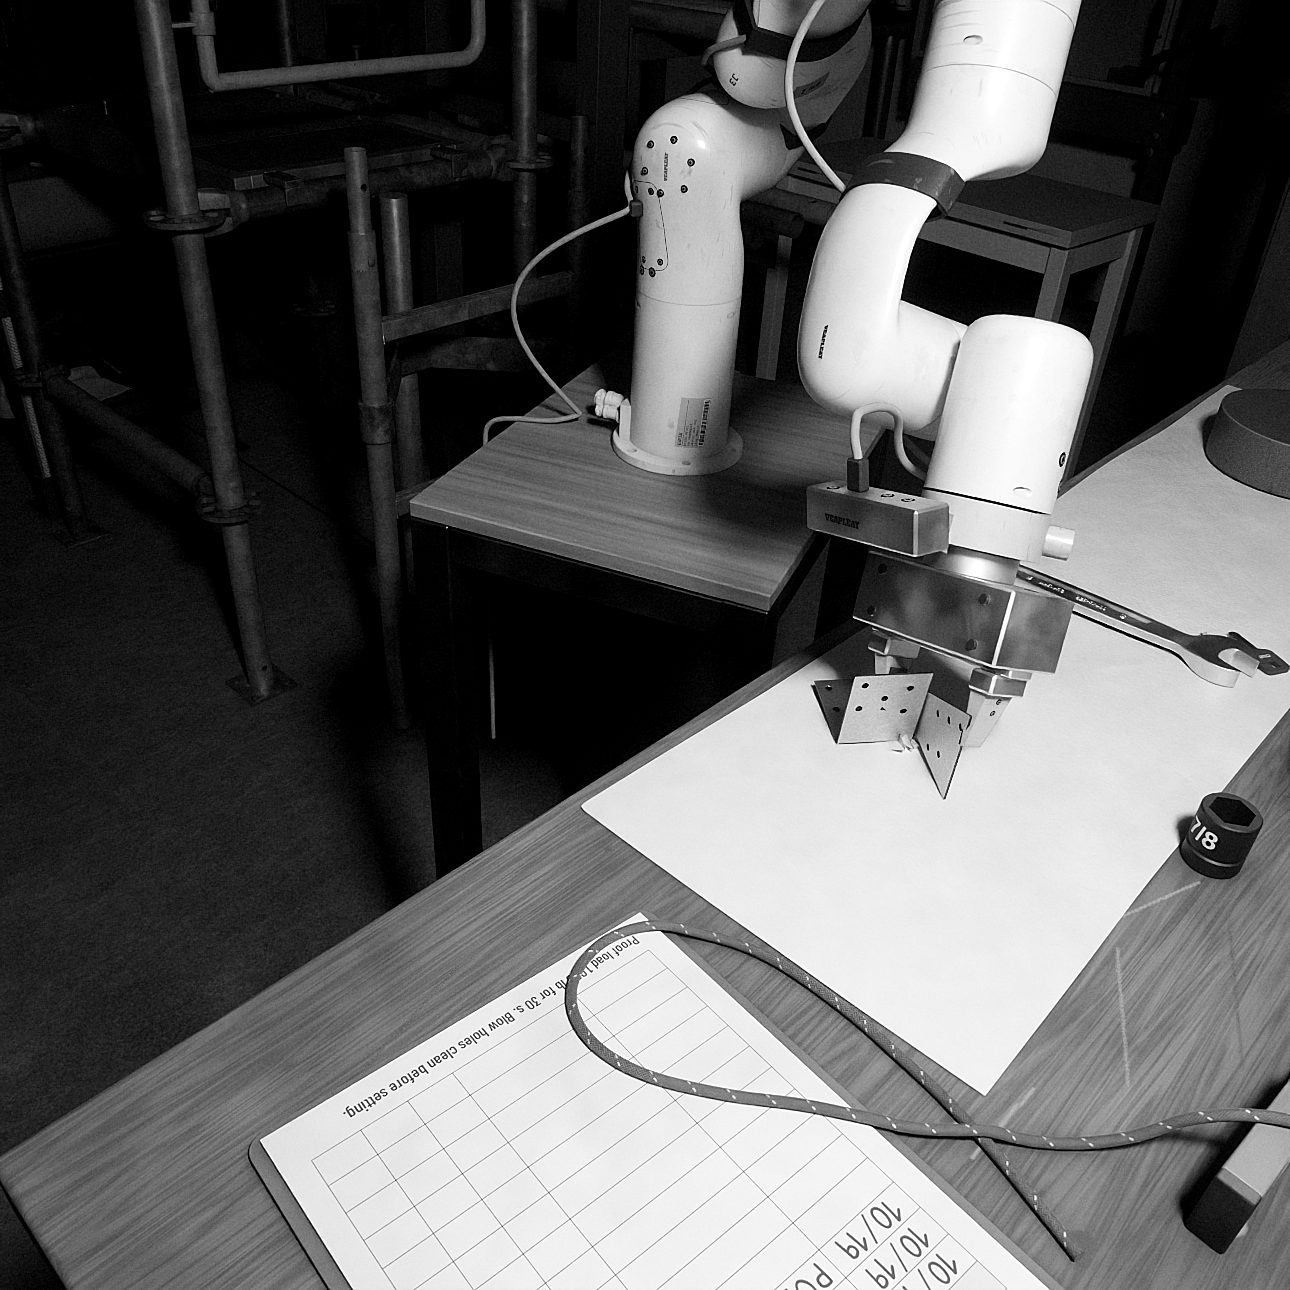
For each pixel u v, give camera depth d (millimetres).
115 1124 501
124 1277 447
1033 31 649
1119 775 729
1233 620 891
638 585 947
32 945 1716
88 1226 463
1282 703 802
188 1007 1641
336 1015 554
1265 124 3322
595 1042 536
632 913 613
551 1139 500
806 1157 499
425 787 2050
